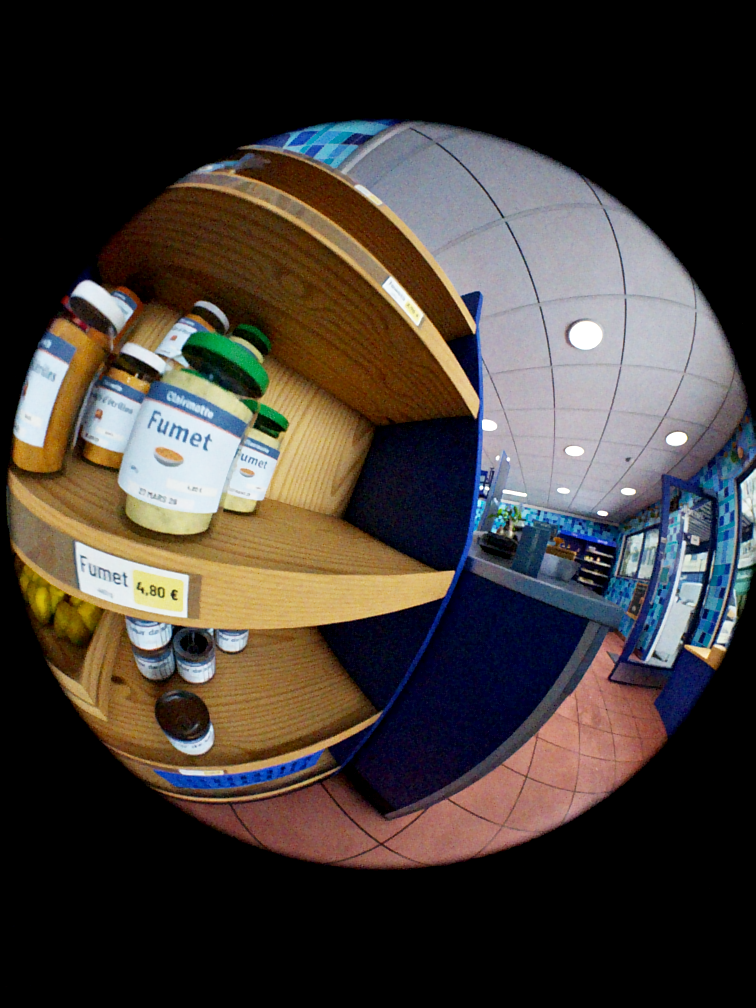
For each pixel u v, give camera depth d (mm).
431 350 205
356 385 358
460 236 471
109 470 81
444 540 295
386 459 466
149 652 99
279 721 161
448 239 513
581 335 672
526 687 156
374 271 127
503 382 1524
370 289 144
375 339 222
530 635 189
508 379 1456
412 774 157
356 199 105
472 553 345
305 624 110
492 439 2651
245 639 276
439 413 362
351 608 136
